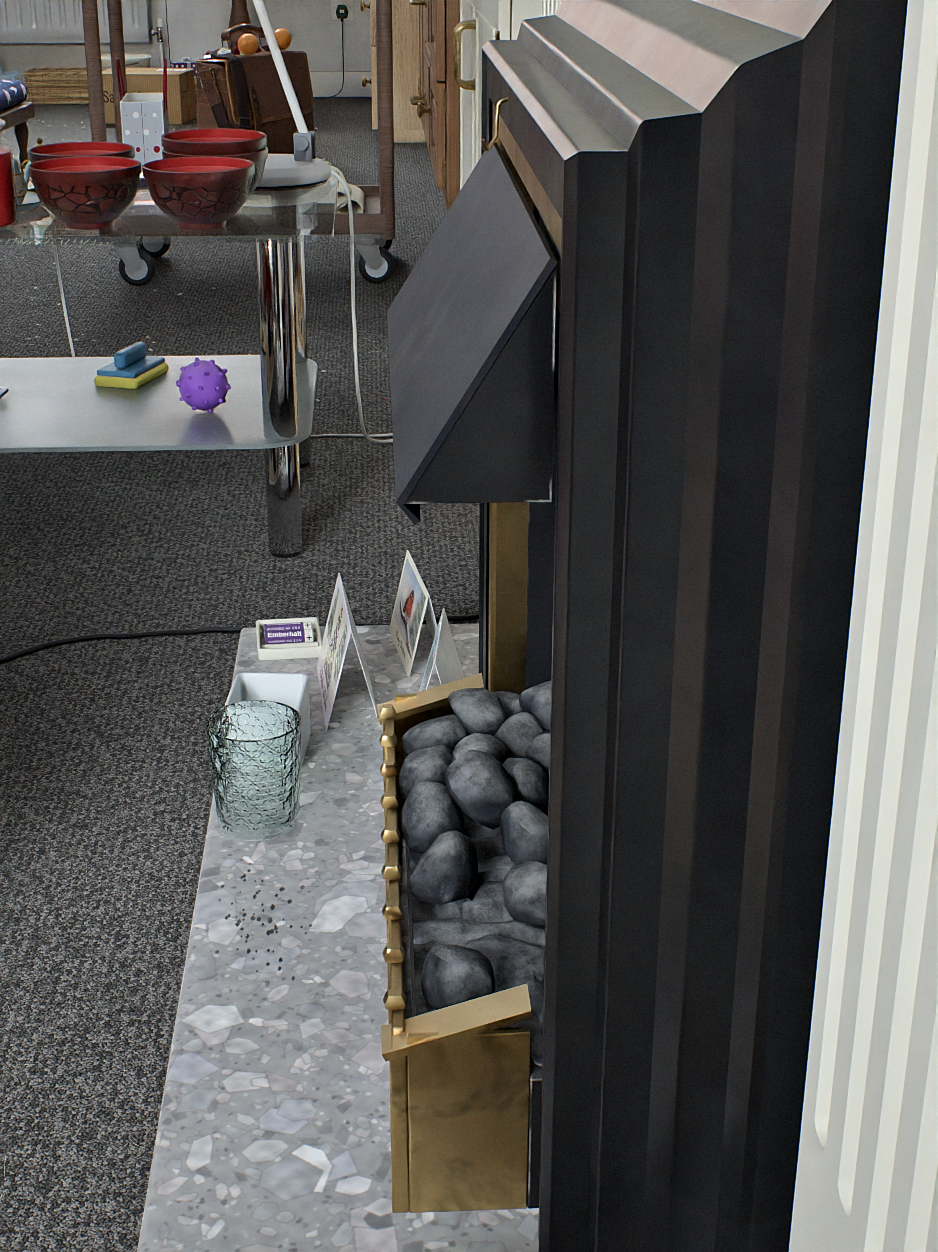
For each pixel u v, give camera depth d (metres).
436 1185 1.001
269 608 1.987
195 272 3.719
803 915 0.815
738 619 0.772
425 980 1.020
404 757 1.351
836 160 0.680
